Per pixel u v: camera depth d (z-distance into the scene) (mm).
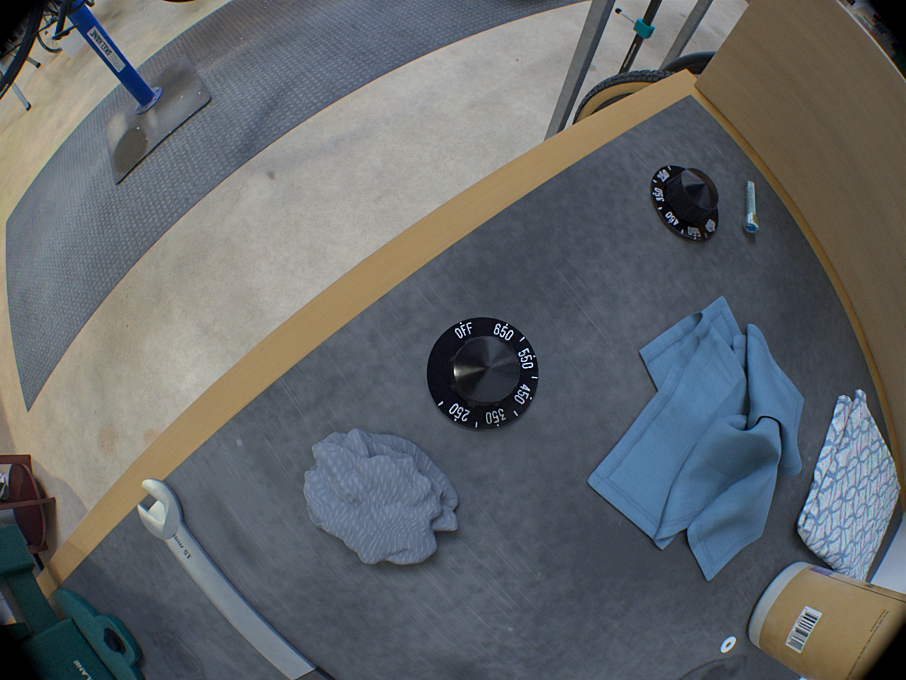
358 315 237
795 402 227
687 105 275
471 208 254
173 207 1146
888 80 93
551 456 225
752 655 191
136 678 165
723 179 262
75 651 134
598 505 220
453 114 1213
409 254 248
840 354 239
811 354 238
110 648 161
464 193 255
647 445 224
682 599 207
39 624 121
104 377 1040
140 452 1004
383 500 196
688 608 205
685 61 588
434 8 1326
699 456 206
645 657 198
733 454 195
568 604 208
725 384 221
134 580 198
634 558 213
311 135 1194
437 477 217
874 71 101
